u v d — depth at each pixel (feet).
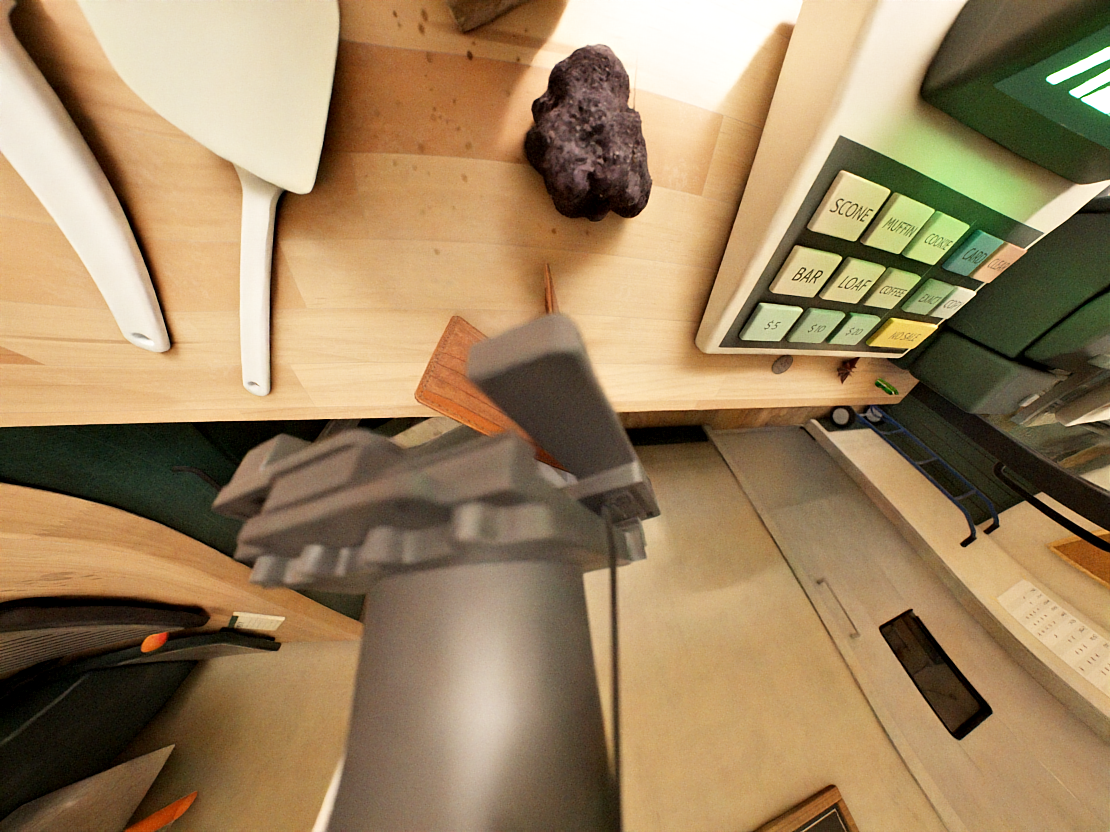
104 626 1.080
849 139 0.348
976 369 0.707
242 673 1.995
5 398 0.469
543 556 0.186
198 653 1.688
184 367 0.503
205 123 0.278
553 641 0.169
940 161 0.378
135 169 0.315
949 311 0.688
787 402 1.063
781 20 0.355
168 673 1.691
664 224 0.557
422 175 0.420
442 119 0.377
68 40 0.261
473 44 0.324
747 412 6.025
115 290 0.376
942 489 4.516
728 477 4.988
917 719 2.557
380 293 0.528
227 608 1.454
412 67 0.325
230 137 0.290
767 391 0.990
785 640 3.035
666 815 1.839
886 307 0.636
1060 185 0.442
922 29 0.267
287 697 1.960
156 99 0.259
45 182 0.299
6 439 0.730
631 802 1.885
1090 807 2.264
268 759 1.696
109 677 1.486
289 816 1.552
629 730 2.288
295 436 1.912
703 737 2.286
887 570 4.074
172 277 0.399
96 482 0.848
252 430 1.532
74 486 0.812
